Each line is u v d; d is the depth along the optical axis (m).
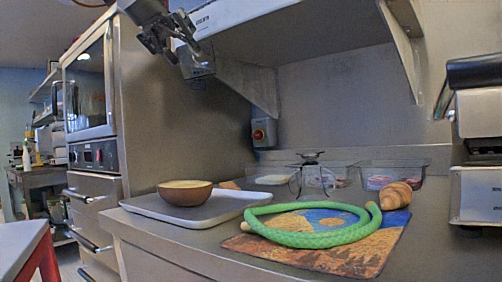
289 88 1.042
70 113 1.084
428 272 0.250
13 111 3.123
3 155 3.014
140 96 0.768
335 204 0.514
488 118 0.286
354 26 0.655
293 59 0.969
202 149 0.939
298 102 1.024
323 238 0.349
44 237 0.395
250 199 0.652
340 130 0.930
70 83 1.083
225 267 0.353
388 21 0.502
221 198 0.696
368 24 0.640
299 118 1.027
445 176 0.691
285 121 1.066
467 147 0.382
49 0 1.801
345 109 0.912
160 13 0.513
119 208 0.661
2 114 3.015
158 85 0.814
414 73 0.752
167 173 0.829
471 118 0.299
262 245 0.383
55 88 1.007
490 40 0.615
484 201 0.282
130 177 0.736
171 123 0.847
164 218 0.514
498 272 0.223
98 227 0.865
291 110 1.045
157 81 0.812
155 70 0.807
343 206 0.499
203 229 0.476
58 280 0.419
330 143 0.957
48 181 2.385
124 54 0.729
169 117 0.842
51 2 1.836
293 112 1.041
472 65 0.202
